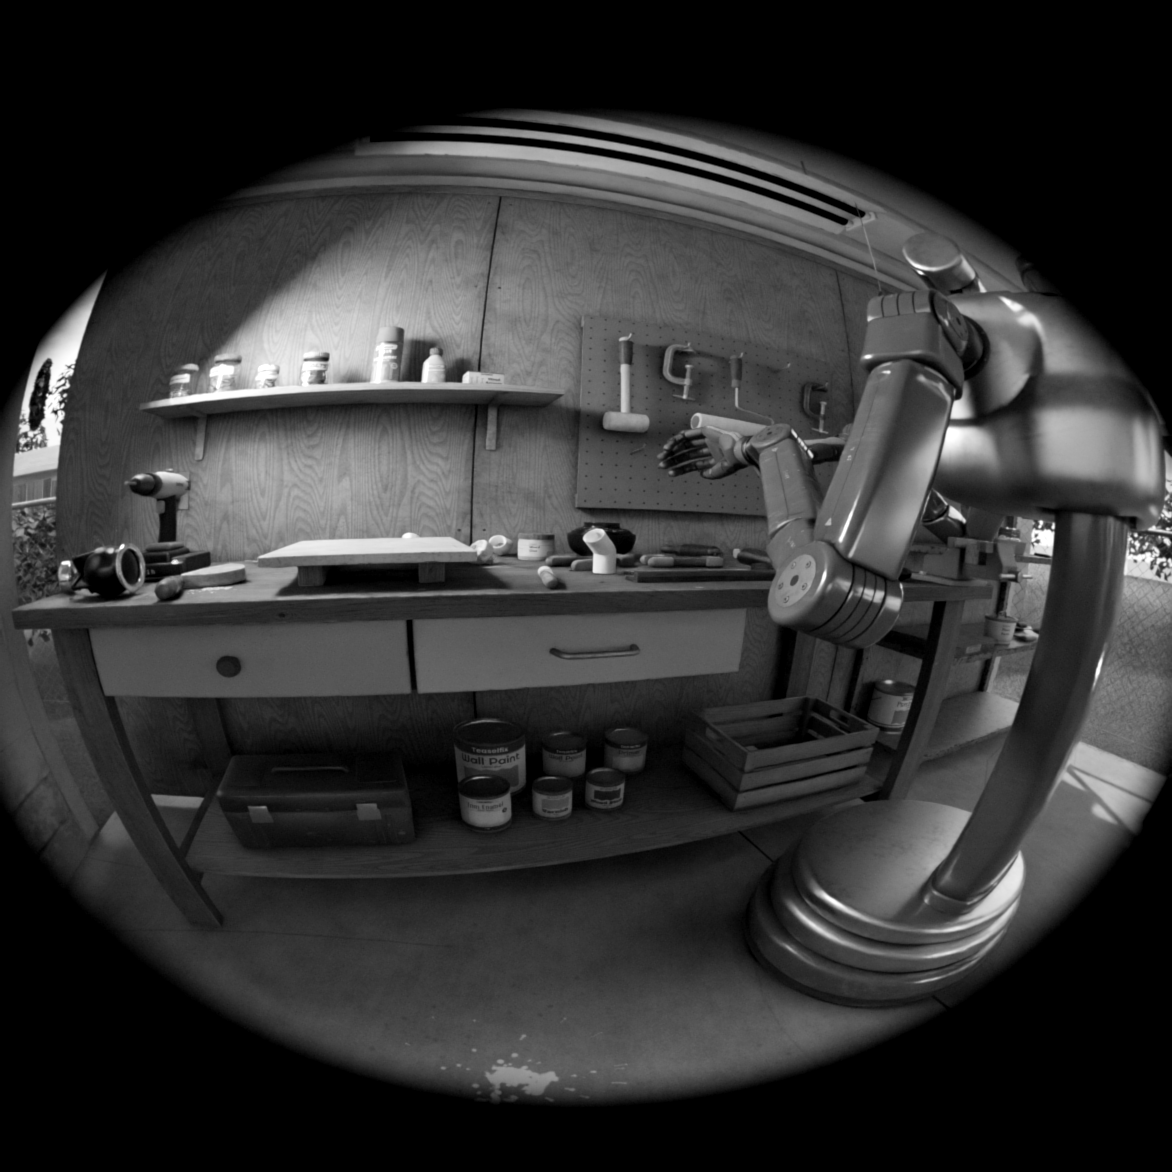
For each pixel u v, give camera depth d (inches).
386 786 38.62
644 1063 20.73
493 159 37.97
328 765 39.87
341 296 41.40
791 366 55.65
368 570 38.17
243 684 26.64
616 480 53.53
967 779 59.25
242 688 26.67
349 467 46.97
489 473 50.91
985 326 19.27
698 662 34.28
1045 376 17.03
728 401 54.63
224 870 31.21
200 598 24.88
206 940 27.85
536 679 31.47
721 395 54.22
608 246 46.90
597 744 61.82
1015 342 18.14
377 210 38.56
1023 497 20.60
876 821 37.73
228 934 29.59
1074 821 41.93
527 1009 26.84
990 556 35.87
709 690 64.26
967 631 70.96
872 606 19.03
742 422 52.85
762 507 58.96
